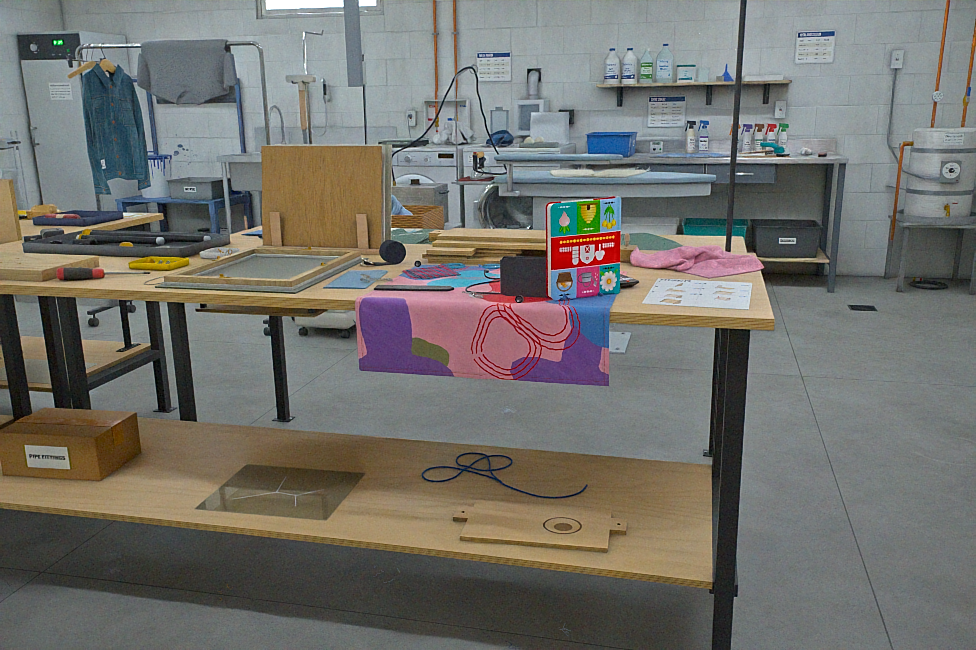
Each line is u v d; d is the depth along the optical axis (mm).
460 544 2006
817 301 5588
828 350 4519
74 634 2202
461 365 1793
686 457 3205
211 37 7099
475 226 6101
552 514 2118
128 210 7381
